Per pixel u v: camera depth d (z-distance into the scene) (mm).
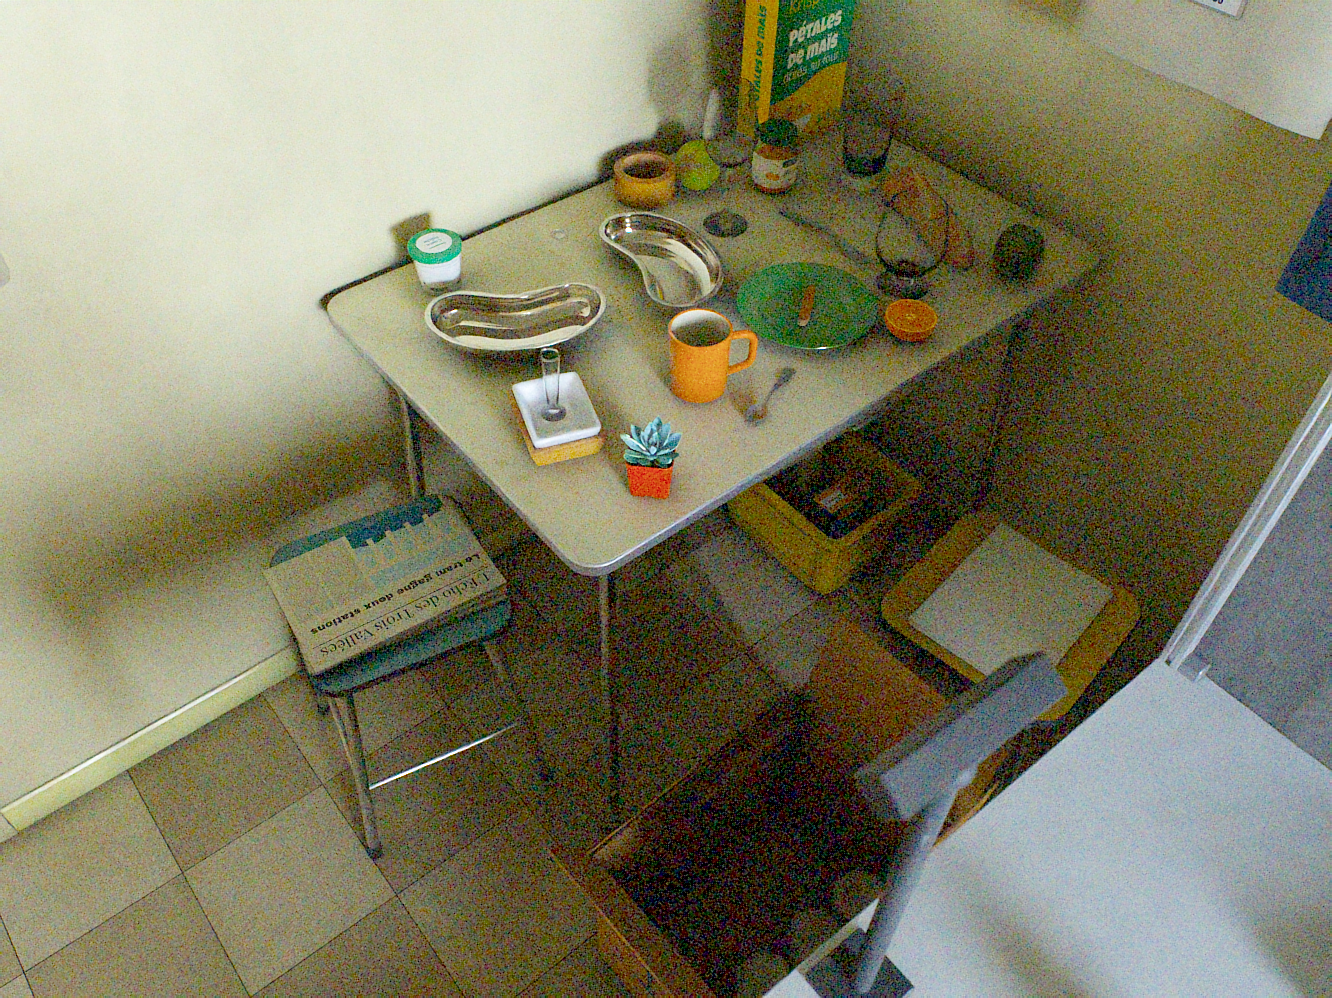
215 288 1464
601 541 1260
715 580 2181
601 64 1661
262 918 1712
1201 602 980
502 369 1464
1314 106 1300
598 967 1667
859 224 1708
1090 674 1501
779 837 1804
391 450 1855
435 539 1622
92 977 1649
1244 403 1630
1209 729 1000
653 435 1278
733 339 1393
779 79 1736
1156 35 1398
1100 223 1679
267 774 1881
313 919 1712
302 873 1762
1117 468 1878
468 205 1655
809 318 1538
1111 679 2032
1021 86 1675
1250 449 1659
